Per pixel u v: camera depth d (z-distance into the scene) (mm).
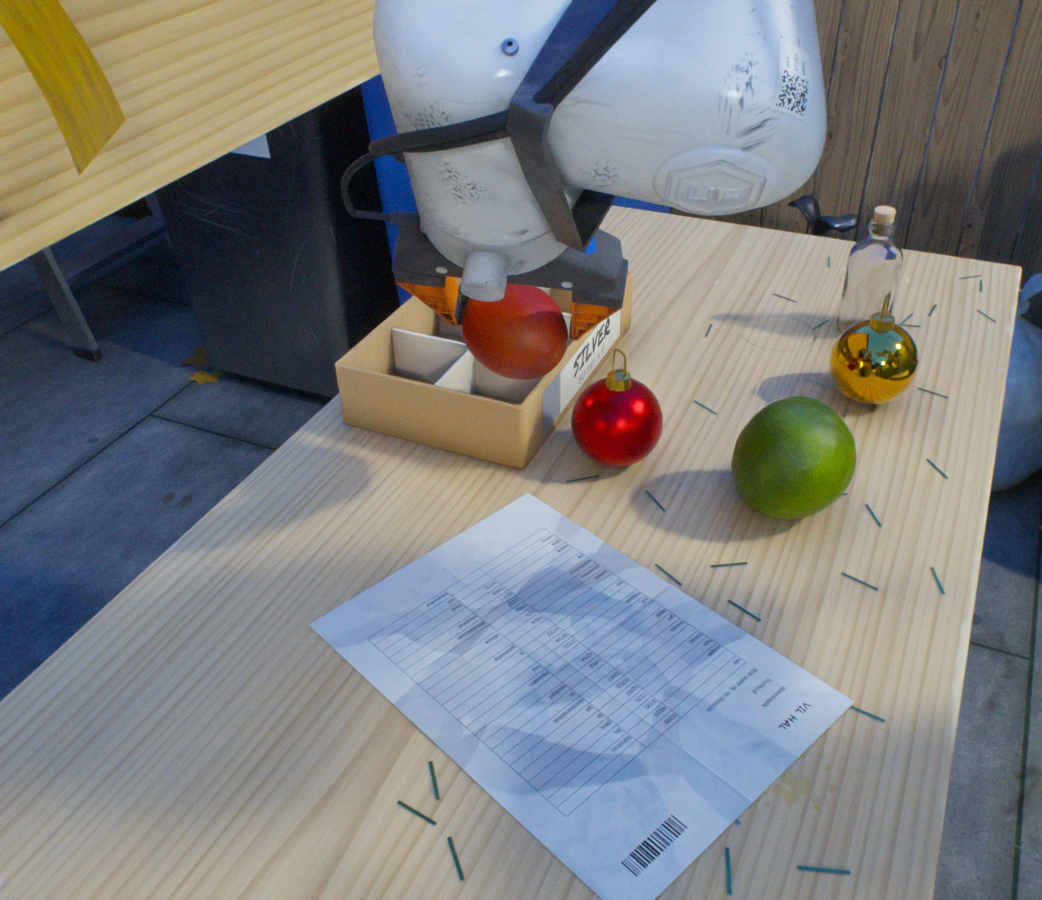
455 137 325
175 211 2072
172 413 2237
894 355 678
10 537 1907
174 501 1981
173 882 436
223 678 529
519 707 507
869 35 1970
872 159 2095
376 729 499
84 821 462
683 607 560
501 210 382
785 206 2230
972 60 1917
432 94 321
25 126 463
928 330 801
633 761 478
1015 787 1406
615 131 322
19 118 459
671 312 837
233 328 2211
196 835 454
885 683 513
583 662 529
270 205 1950
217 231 2054
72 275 2371
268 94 612
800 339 795
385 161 1772
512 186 367
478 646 541
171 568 599
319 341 2118
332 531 622
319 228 1936
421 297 550
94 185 507
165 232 2669
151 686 526
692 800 460
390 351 749
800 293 858
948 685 511
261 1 587
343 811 462
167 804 468
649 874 432
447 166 358
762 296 855
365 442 698
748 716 498
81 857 447
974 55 1911
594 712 503
